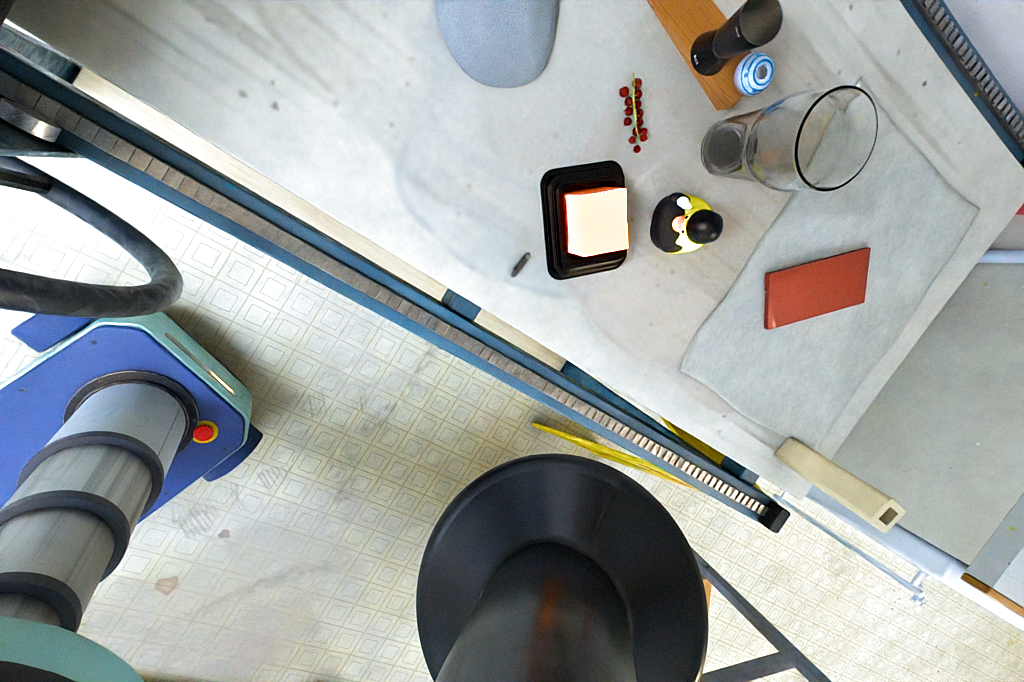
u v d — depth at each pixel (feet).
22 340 3.722
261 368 4.576
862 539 7.802
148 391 3.480
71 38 1.512
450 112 1.849
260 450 4.758
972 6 2.598
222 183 1.780
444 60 1.802
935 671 9.167
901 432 4.007
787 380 2.688
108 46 1.537
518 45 1.785
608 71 1.989
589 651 0.264
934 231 2.714
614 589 0.404
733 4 2.079
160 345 3.590
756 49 2.158
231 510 4.820
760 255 2.429
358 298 2.010
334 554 5.252
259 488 4.846
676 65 2.068
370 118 1.776
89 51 1.529
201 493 4.700
